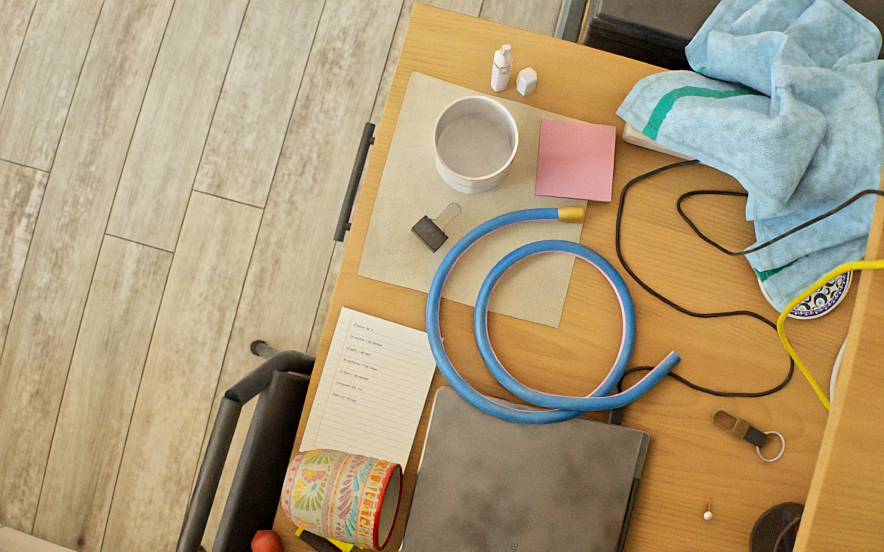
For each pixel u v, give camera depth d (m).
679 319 1.138
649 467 1.126
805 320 1.139
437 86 1.156
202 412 1.864
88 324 1.875
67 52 1.913
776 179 1.033
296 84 1.908
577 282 1.141
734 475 1.126
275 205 1.892
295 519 1.060
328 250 1.886
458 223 1.144
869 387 0.705
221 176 1.895
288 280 1.882
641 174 1.150
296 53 1.913
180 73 1.910
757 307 1.139
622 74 1.158
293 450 1.127
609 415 1.120
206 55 1.912
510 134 1.114
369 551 1.119
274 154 1.899
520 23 1.918
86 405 1.864
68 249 1.885
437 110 1.154
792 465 1.127
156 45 1.914
